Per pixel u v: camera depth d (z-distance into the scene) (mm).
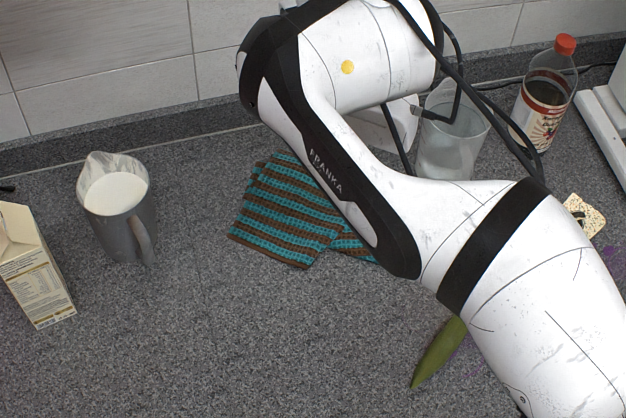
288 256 1189
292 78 579
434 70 629
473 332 510
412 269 525
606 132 1302
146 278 1166
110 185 1133
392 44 604
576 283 464
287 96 577
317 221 1207
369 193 530
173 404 1052
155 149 1308
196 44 1177
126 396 1056
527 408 473
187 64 1208
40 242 957
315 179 592
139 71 1190
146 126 1265
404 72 617
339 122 564
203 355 1097
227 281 1168
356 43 597
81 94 1194
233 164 1294
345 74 598
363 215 539
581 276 468
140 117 1251
